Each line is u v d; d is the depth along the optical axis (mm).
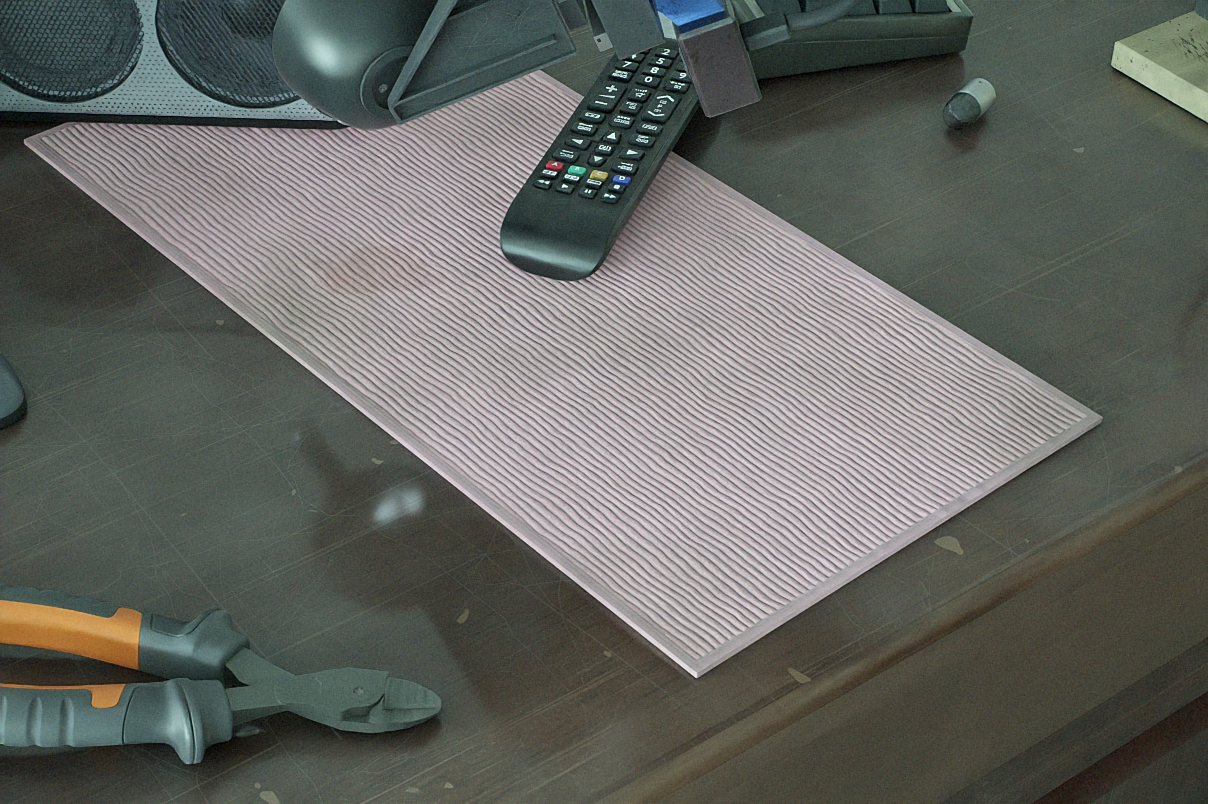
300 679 816
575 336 986
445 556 884
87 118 1100
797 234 1047
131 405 949
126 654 820
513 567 880
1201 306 1018
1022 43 1187
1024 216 1068
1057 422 949
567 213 1019
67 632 821
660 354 978
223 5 1057
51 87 1086
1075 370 981
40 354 973
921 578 881
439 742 811
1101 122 1131
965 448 935
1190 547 974
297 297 1002
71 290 1007
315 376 966
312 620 856
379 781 797
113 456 924
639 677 838
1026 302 1017
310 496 908
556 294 1008
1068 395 968
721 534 893
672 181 1078
